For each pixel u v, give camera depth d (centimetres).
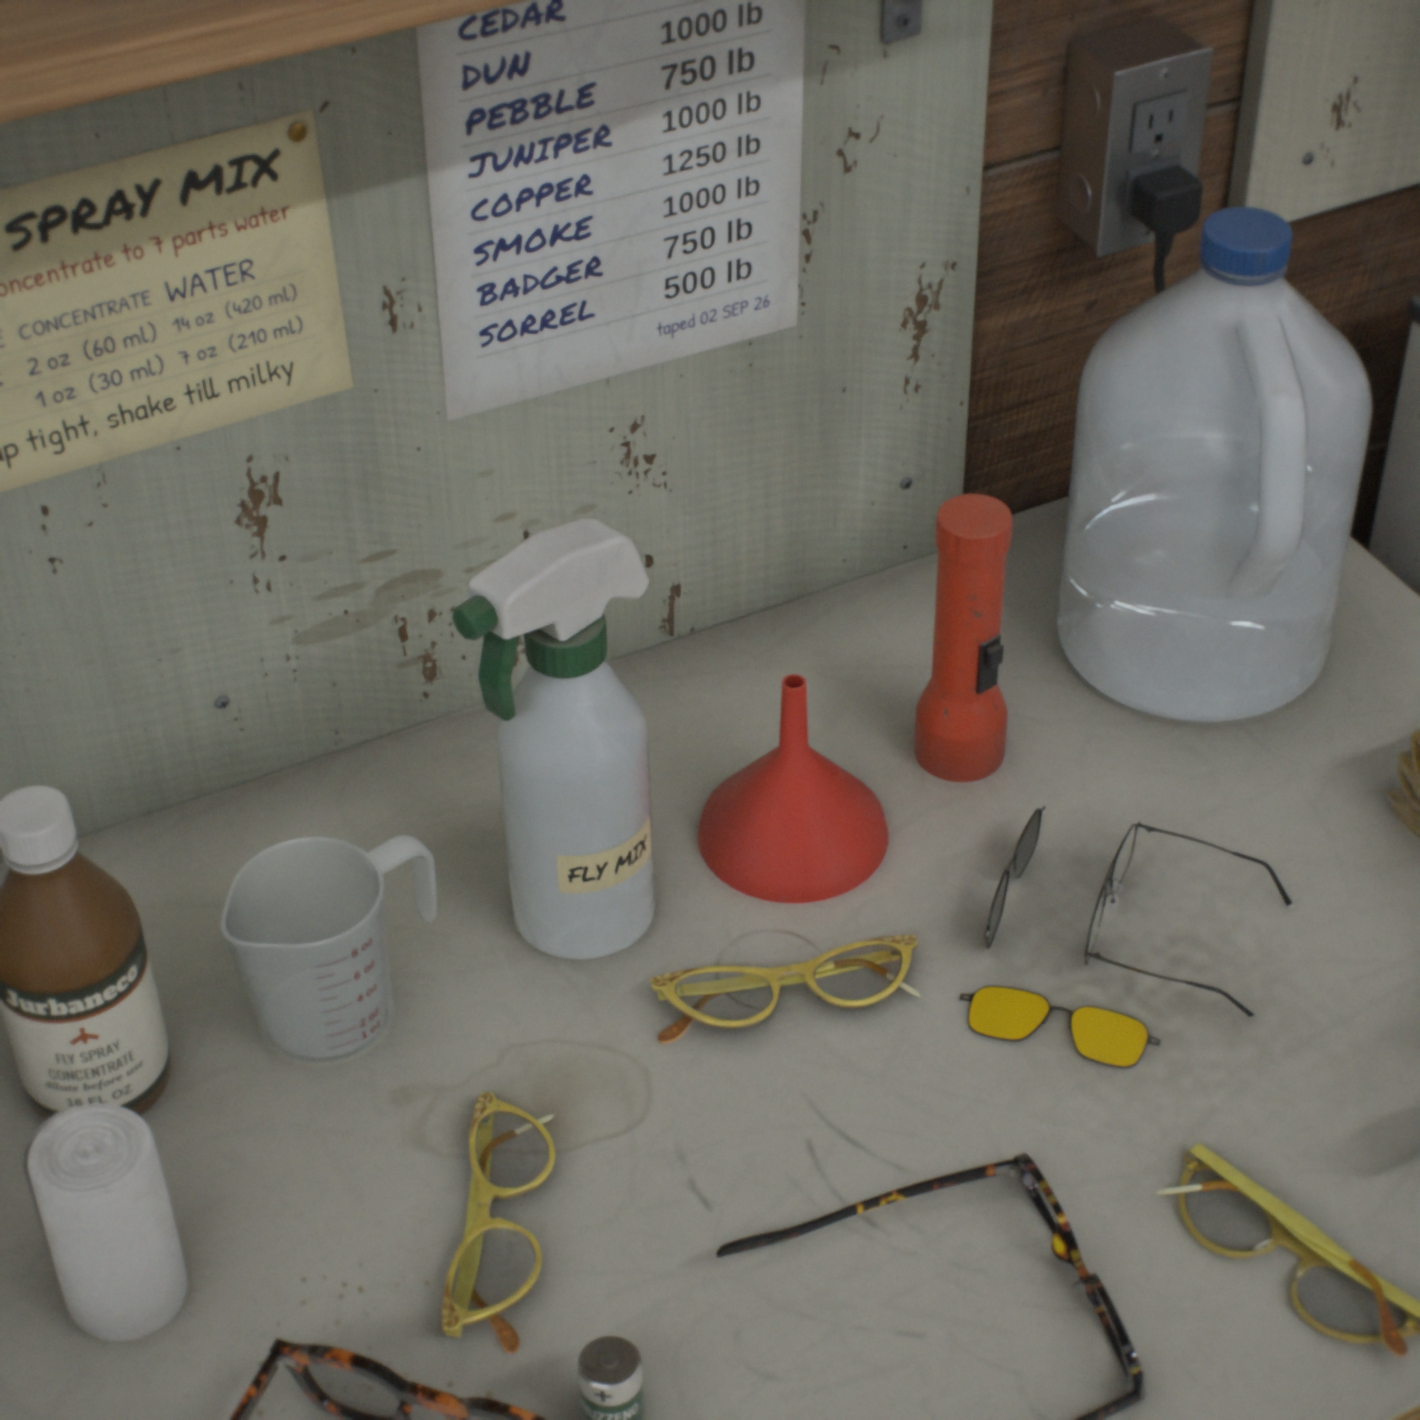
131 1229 106.2
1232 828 134.1
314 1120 119.9
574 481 135.7
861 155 131.8
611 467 136.3
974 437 150.6
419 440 129.4
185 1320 111.5
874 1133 119.0
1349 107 146.1
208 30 88.4
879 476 146.0
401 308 124.2
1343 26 142.2
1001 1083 121.2
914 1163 117.6
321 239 119.8
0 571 122.4
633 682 143.5
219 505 126.0
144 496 123.7
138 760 133.1
